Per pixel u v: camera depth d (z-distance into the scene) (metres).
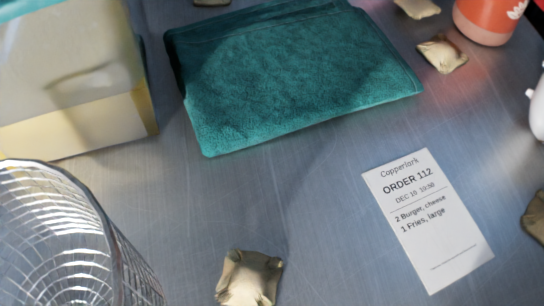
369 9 0.479
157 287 0.281
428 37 0.453
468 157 0.365
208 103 0.380
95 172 0.364
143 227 0.335
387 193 0.346
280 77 0.398
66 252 0.319
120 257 0.200
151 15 0.482
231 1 0.489
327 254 0.321
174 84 0.418
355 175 0.358
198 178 0.359
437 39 0.446
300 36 0.429
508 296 0.293
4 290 0.293
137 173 0.363
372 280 0.308
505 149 0.369
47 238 0.329
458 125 0.385
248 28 0.438
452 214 0.333
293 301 0.301
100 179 0.360
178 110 0.400
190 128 0.388
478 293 0.297
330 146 0.374
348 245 0.324
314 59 0.410
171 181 0.358
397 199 0.343
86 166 0.368
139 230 0.334
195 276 0.313
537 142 0.372
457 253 0.315
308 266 0.316
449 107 0.397
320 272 0.313
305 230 0.332
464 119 0.388
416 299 0.298
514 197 0.341
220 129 0.362
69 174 0.216
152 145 0.379
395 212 0.336
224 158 0.370
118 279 0.185
